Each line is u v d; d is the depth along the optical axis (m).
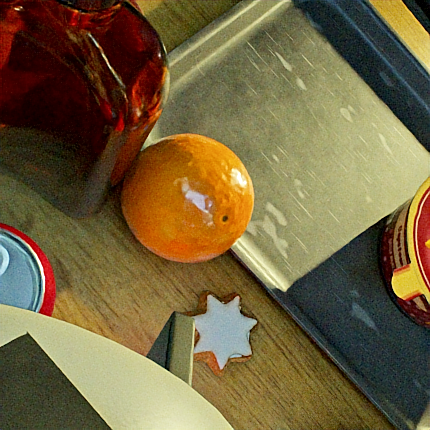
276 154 0.421
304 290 0.397
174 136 0.307
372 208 0.441
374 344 0.406
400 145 0.472
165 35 0.417
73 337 0.058
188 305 0.364
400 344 0.415
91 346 0.058
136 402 0.055
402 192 0.458
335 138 0.447
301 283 0.397
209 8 0.440
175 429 0.055
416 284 0.369
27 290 0.218
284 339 0.384
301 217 0.413
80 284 0.342
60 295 0.336
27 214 0.342
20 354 0.052
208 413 0.063
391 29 0.481
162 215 0.284
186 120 0.399
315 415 0.376
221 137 0.407
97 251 0.352
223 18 0.415
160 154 0.292
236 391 0.360
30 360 0.051
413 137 0.480
